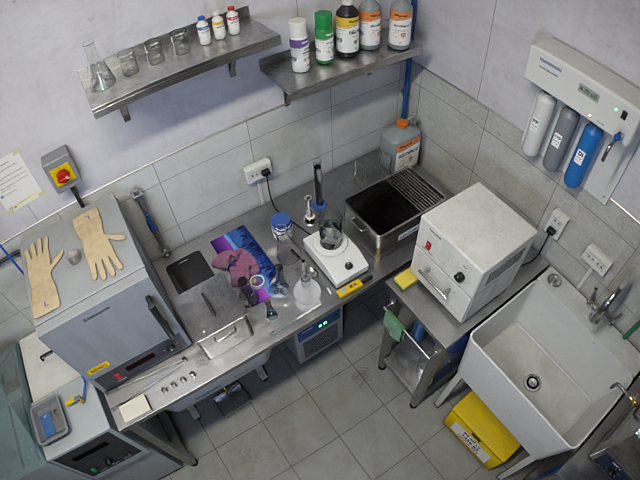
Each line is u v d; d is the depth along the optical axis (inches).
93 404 55.62
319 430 86.77
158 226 68.60
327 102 72.10
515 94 59.25
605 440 47.35
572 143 53.97
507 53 56.47
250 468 81.95
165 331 52.27
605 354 58.91
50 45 40.31
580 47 45.63
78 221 52.93
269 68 60.08
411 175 75.17
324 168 83.22
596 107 42.76
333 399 90.95
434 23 65.51
